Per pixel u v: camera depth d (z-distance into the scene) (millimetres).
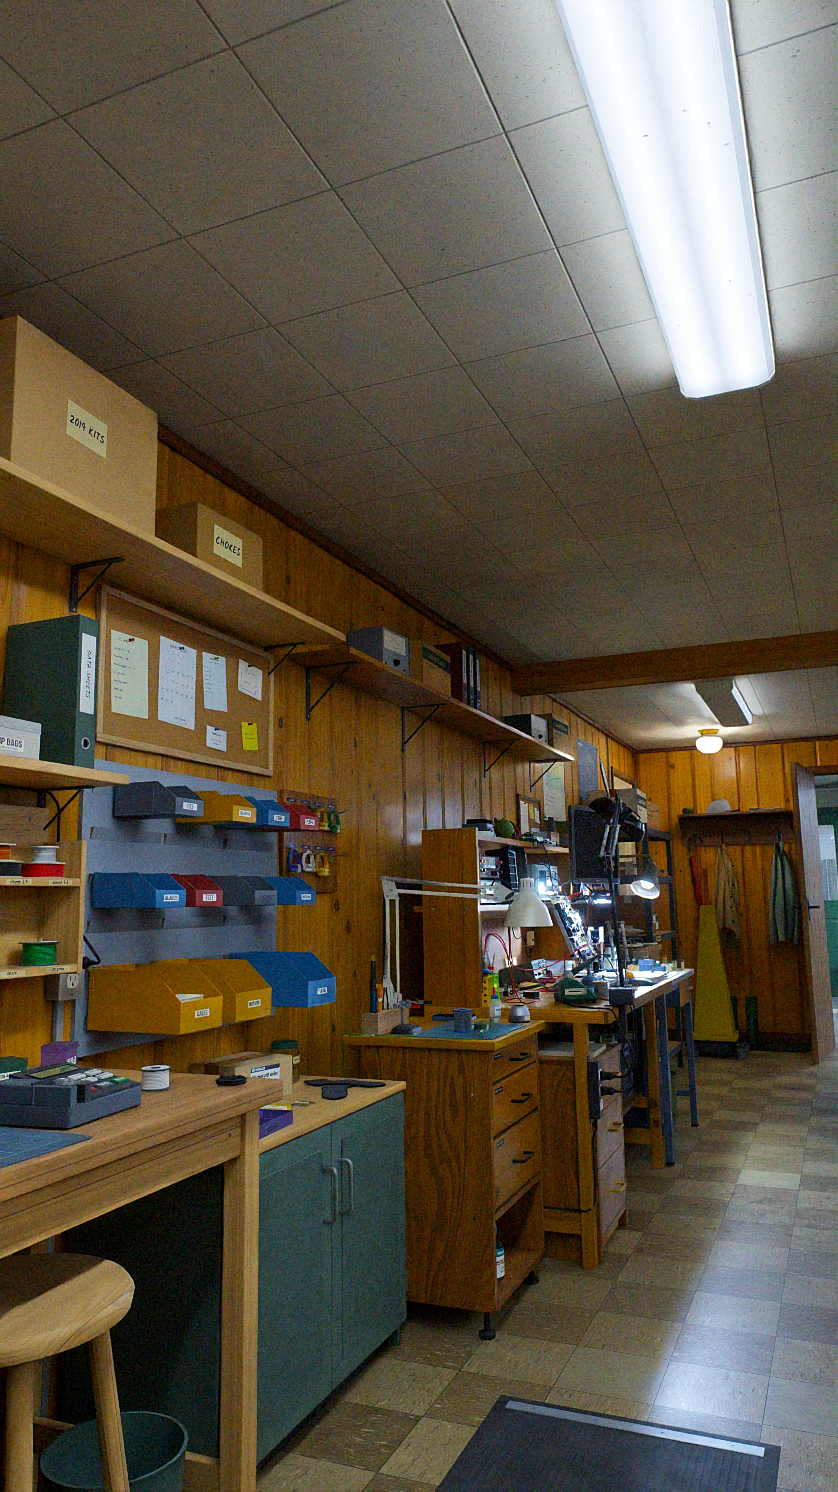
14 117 1520
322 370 2253
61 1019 2032
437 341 2144
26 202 1702
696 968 7750
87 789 2155
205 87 1469
